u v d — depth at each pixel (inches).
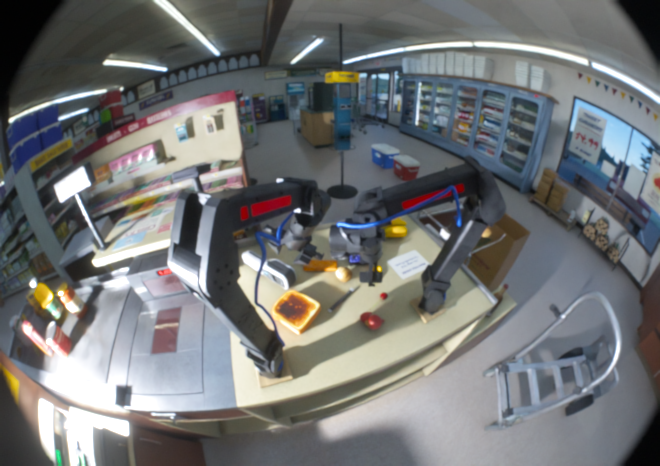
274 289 26.79
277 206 13.11
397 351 20.17
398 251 32.39
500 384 34.30
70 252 30.57
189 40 143.96
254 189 11.54
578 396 12.97
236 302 10.96
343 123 96.59
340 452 31.88
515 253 34.09
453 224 49.86
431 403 39.51
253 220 11.16
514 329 51.69
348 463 29.73
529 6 29.43
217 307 9.46
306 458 30.49
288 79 343.13
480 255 39.09
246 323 12.01
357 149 194.42
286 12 85.16
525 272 70.22
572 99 72.21
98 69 80.22
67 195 12.61
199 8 83.07
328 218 101.31
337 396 28.35
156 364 16.63
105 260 18.24
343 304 25.11
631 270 50.48
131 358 16.15
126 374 14.29
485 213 14.02
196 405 14.29
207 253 7.85
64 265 27.69
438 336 21.12
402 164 130.98
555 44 46.29
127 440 10.48
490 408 35.02
